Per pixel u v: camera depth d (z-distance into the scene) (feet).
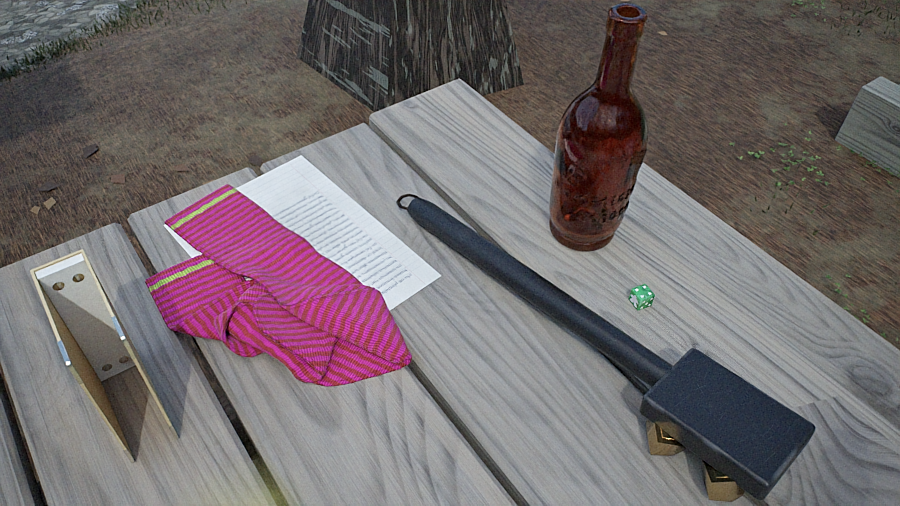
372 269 2.261
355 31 6.675
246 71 7.296
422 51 6.553
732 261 3.657
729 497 1.707
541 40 7.734
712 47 7.654
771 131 6.663
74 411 1.912
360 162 2.622
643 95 7.046
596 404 1.936
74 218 5.829
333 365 1.999
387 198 2.490
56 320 1.634
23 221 5.802
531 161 2.631
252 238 2.330
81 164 6.289
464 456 1.828
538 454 1.835
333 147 2.680
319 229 2.381
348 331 1.987
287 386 1.967
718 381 1.801
